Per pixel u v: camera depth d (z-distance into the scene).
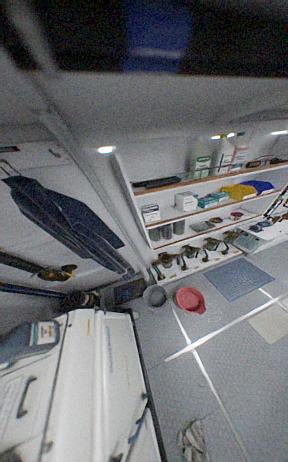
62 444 0.280
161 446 0.563
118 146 0.560
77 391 0.361
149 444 0.505
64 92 0.268
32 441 0.282
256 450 0.658
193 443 0.676
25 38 0.110
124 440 0.403
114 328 0.682
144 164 0.659
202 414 0.765
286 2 0.148
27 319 0.902
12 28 0.107
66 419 0.309
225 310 1.236
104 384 0.438
